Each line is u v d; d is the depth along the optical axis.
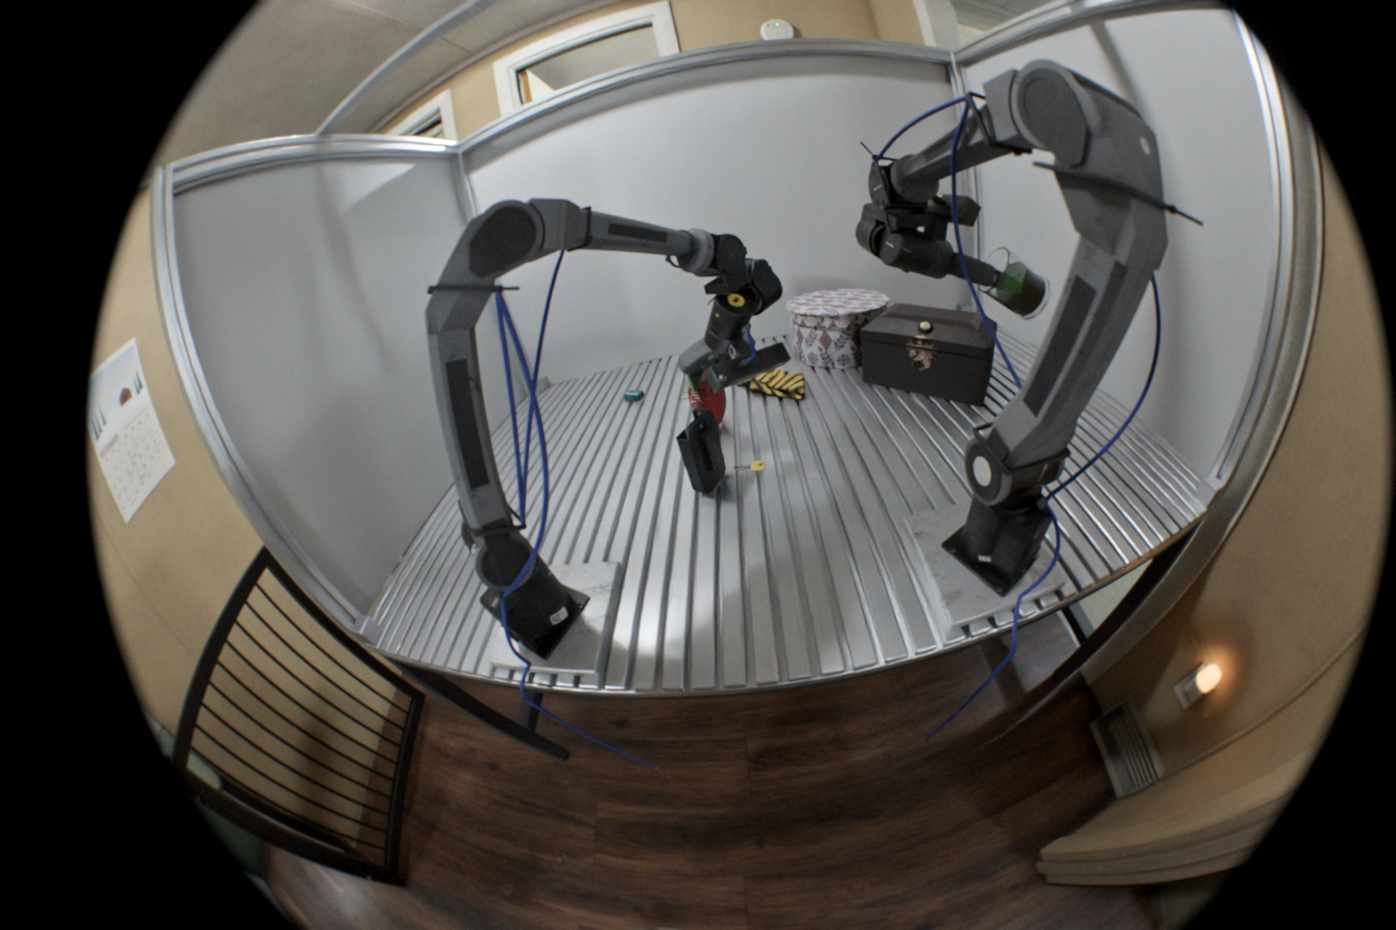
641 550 0.472
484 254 0.218
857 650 0.313
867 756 0.686
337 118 0.209
